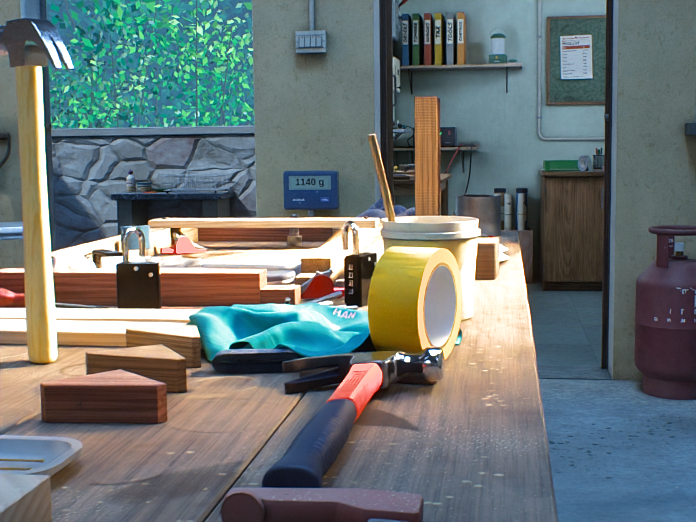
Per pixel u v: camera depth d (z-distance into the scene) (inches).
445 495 24.36
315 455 24.19
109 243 69.26
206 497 24.42
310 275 58.19
